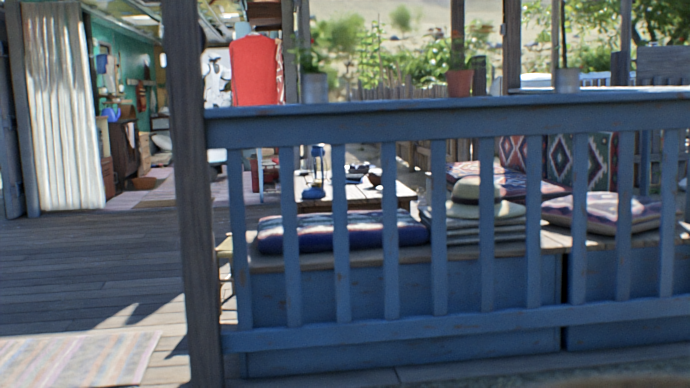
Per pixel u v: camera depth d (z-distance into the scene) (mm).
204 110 1910
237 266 2031
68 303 3063
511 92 4196
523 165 3781
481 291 2138
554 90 2067
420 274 2198
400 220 2426
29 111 5299
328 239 2264
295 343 2085
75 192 5423
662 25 12833
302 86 1958
